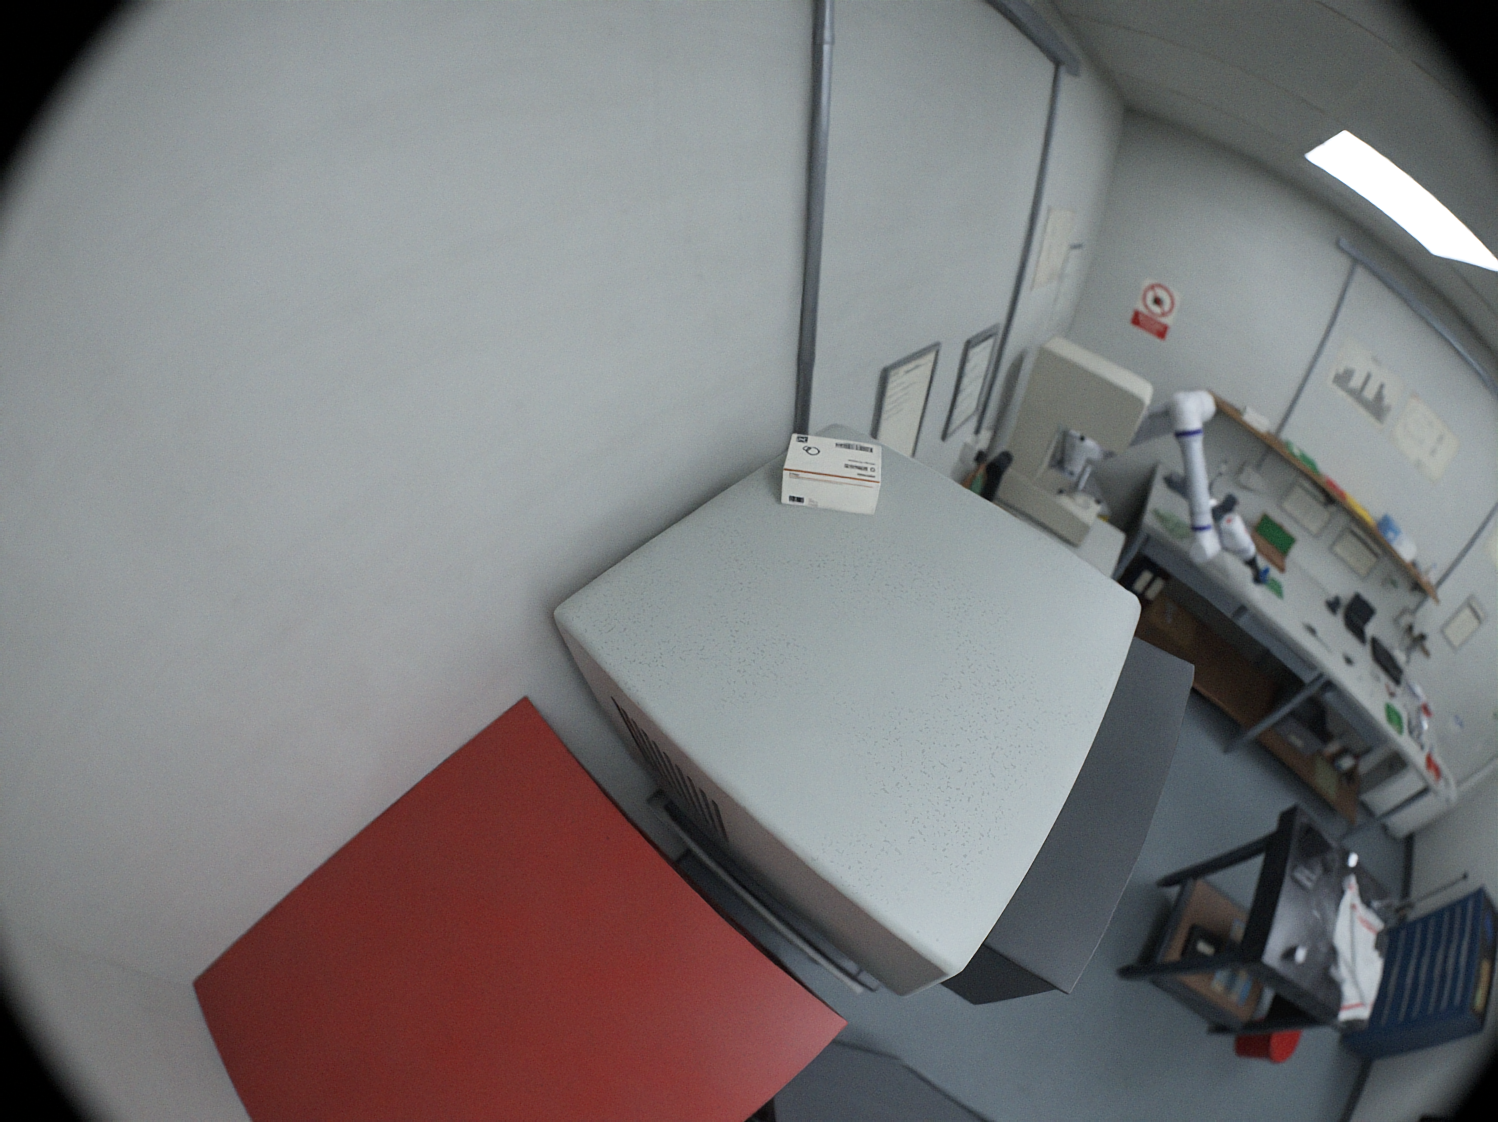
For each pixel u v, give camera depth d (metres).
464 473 0.405
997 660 0.412
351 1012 0.315
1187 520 1.828
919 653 0.418
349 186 0.187
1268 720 1.654
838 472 0.501
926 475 0.575
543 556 0.538
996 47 0.506
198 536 0.214
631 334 0.462
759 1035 0.379
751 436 0.712
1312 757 1.650
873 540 0.503
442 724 0.532
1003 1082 1.141
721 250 0.474
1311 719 1.762
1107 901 0.277
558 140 0.278
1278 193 0.875
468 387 0.363
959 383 1.211
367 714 0.430
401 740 0.486
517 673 0.599
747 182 0.435
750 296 0.548
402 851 0.471
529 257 0.333
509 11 0.166
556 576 0.570
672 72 0.292
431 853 0.476
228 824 0.297
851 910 0.316
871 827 0.324
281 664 0.321
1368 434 1.074
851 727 0.375
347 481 0.314
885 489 0.555
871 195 0.578
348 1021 0.306
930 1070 1.222
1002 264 1.043
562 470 0.495
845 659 0.414
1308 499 1.496
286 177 0.145
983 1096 1.114
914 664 0.411
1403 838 1.192
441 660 0.488
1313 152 0.421
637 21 0.233
